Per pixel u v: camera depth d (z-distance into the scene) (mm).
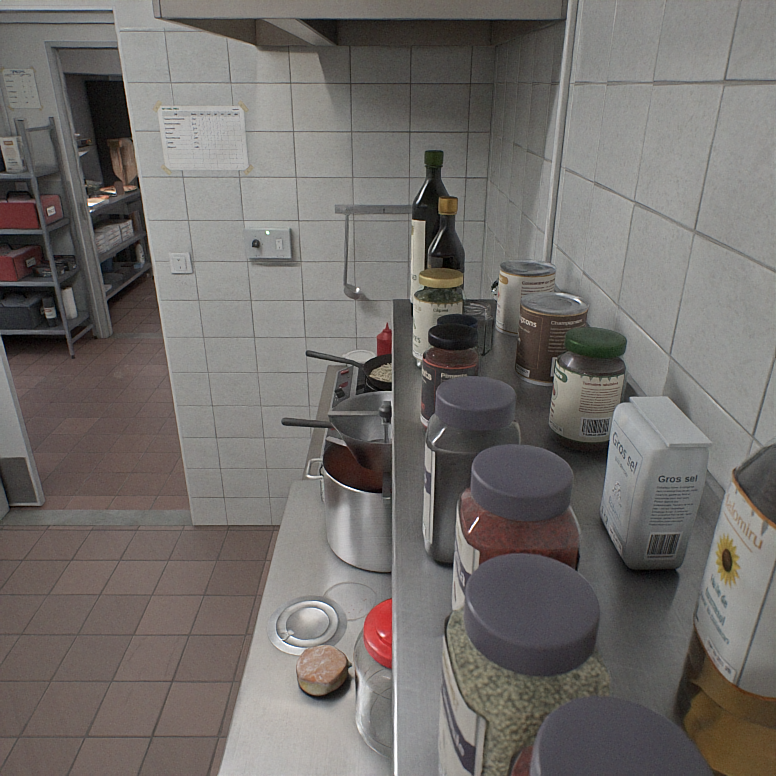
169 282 2496
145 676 2221
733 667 396
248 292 2513
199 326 2572
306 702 1084
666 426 577
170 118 2248
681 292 770
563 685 346
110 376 4494
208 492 2904
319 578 1356
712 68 696
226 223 2402
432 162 1156
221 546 2849
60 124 4503
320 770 977
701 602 434
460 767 360
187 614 2481
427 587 591
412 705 479
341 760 991
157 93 2217
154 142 2283
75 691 2167
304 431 2773
